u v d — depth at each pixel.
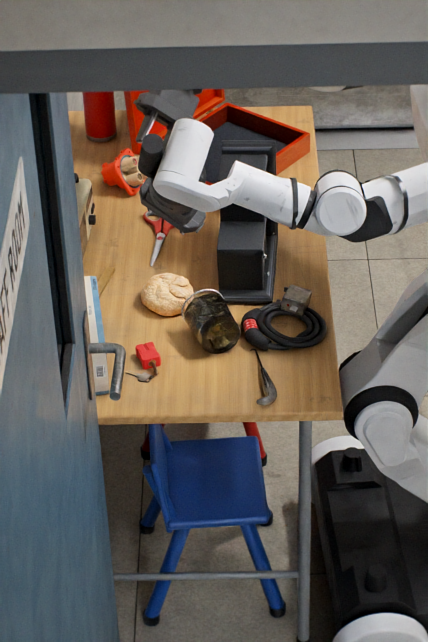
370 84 0.932
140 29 0.909
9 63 0.923
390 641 3.026
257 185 2.411
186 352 2.855
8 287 1.576
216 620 3.272
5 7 0.900
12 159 1.641
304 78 0.930
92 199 3.167
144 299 2.949
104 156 3.419
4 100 1.592
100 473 2.586
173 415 2.716
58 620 1.960
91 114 3.423
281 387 2.768
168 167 2.394
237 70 0.926
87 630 2.317
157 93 2.765
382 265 4.294
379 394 2.897
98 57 0.921
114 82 0.931
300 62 0.923
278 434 3.741
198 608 3.300
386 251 4.348
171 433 3.753
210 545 3.448
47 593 1.857
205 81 0.931
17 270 1.643
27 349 1.728
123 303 2.981
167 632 3.248
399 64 0.924
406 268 4.280
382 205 2.398
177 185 2.385
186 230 2.595
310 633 3.237
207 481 3.211
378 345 2.933
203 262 3.084
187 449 3.292
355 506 3.266
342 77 0.929
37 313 1.820
